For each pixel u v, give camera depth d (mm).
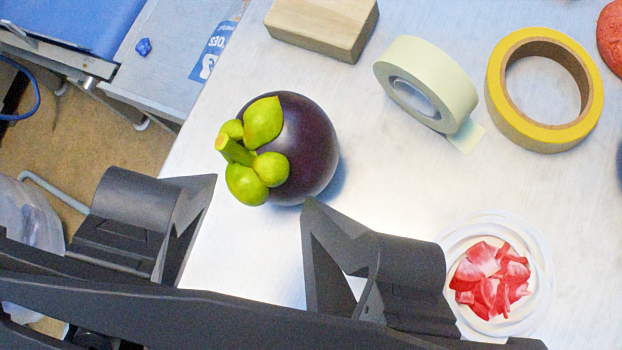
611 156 242
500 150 259
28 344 73
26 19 904
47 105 1358
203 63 725
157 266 104
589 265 231
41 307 71
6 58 1064
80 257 92
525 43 252
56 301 70
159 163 1205
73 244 95
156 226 109
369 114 282
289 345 76
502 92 248
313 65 298
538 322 196
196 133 303
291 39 297
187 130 306
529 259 199
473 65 275
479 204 254
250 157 234
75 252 92
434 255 124
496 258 206
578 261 233
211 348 75
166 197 111
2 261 83
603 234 233
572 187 244
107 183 109
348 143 280
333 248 150
